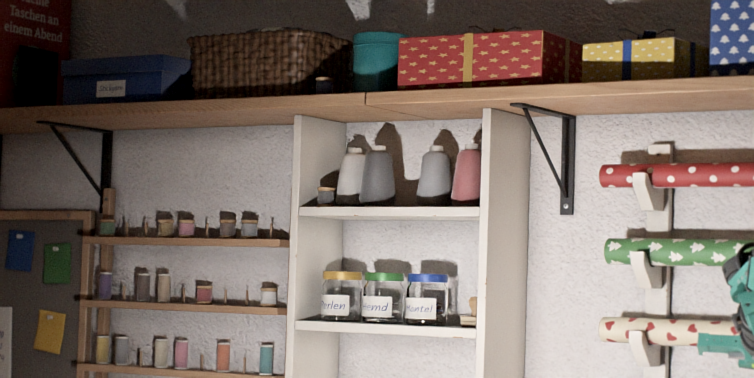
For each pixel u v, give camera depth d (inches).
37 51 128.06
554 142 109.27
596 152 107.57
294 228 112.97
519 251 108.62
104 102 119.91
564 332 107.87
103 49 131.52
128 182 129.09
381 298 110.72
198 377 120.23
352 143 117.96
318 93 110.50
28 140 135.25
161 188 127.23
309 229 114.10
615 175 103.38
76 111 119.89
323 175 115.62
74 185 132.14
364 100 106.45
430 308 108.83
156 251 127.05
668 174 101.46
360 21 118.35
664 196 104.03
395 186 115.74
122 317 128.42
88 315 129.88
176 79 118.59
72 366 130.25
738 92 93.64
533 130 104.19
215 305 119.90
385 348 115.21
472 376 111.33
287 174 120.86
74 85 121.63
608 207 106.83
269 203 121.55
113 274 129.24
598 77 100.15
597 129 107.65
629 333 101.28
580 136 108.28
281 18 122.19
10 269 134.67
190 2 127.01
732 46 94.64
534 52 101.03
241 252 122.62
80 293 130.12
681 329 100.27
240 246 120.10
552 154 109.29
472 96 102.08
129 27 130.20
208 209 124.60
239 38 113.39
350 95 107.01
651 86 95.67
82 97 121.11
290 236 113.10
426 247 114.01
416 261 114.36
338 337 117.12
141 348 127.15
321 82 110.41
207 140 125.13
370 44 109.10
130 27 130.14
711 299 102.60
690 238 103.64
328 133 116.20
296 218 112.94
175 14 127.74
